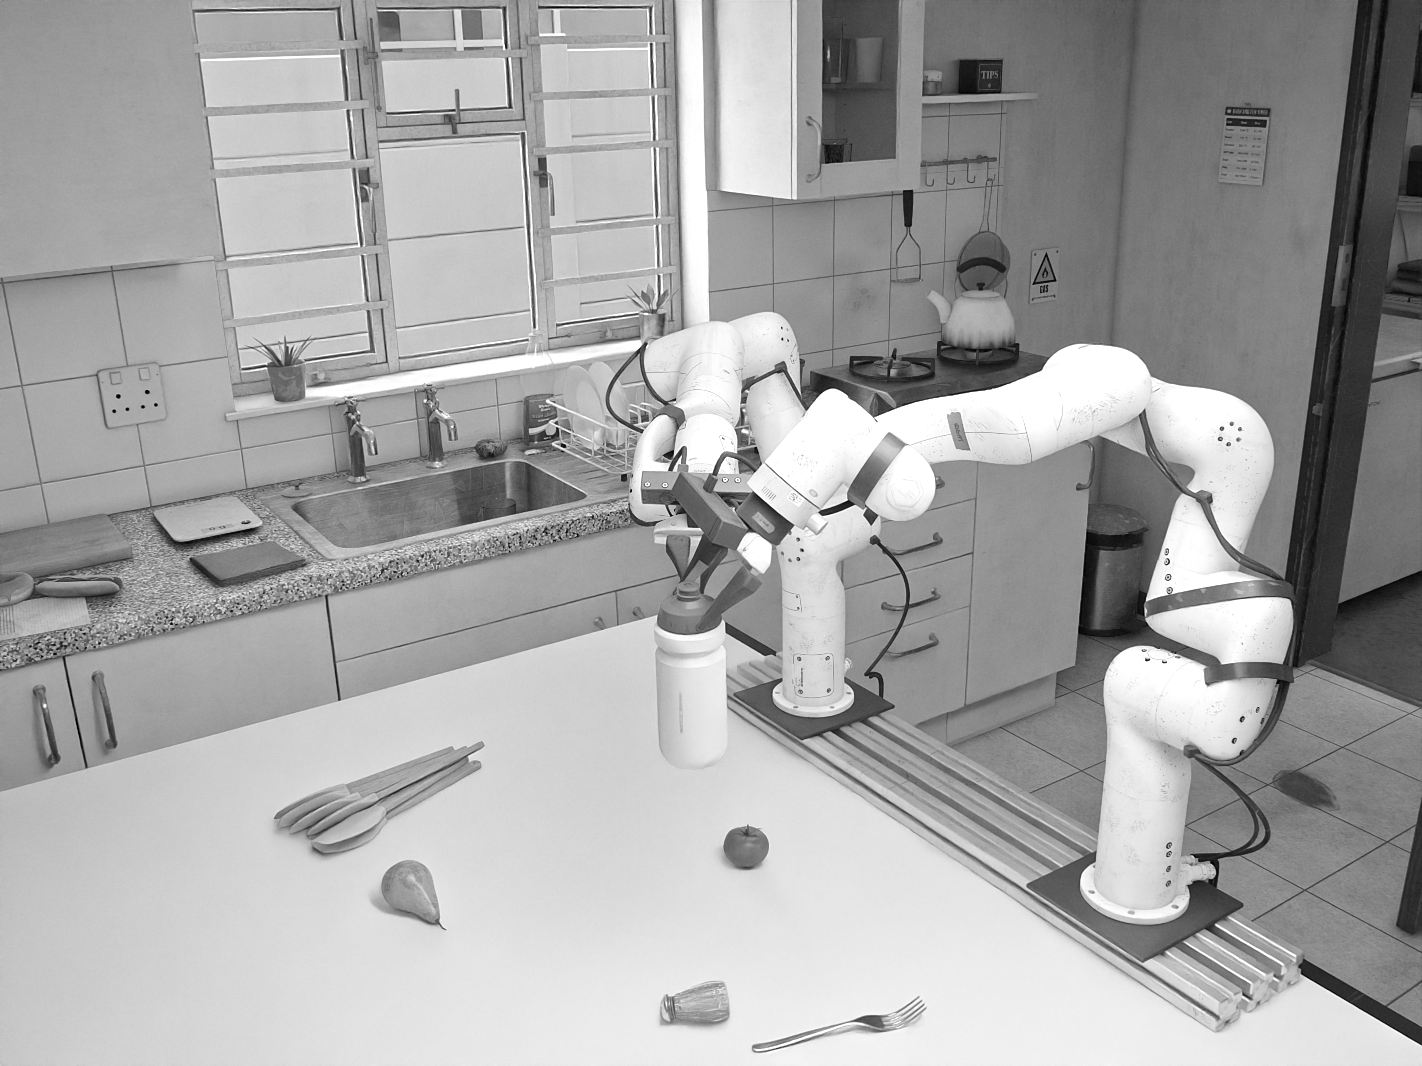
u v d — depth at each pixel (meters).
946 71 3.615
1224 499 1.412
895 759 1.907
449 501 2.974
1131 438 1.505
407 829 1.831
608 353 3.272
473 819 1.852
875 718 2.025
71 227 2.241
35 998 1.501
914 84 3.151
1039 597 3.543
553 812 1.866
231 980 1.530
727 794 1.904
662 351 1.808
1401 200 4.794
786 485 1.326
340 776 1.969
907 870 1.718
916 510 1.345
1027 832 1.726
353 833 1.757
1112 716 1.486
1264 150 3.686
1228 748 1.391
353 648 2.481
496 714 2.148
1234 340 3.906
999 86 3.581
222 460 2.818
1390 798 3.300
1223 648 1.390
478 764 1.979
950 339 3.495
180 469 2.774
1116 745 1.492
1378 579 4.459
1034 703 3.763
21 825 1.850
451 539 2.541
